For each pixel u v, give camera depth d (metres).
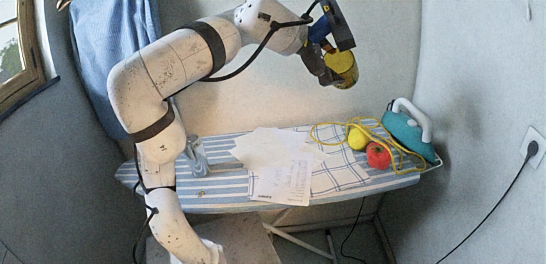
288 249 1.193
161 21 0.614
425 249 0.656
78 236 0.505
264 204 0.499
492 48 0.299
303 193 0.512
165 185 0.405
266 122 0.854
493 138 0.349
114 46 0.570
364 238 1.169
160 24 0.619
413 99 0.790
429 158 0.542
